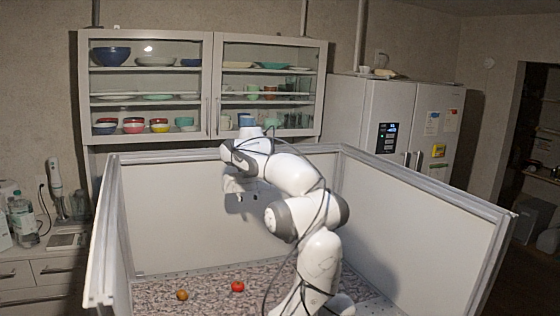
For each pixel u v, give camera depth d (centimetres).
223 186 127.0
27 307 140.0
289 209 82.5
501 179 247.5
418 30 242.9
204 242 158.2
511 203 347.4
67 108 166.7
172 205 146.6
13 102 153.9
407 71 249.3
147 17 170.2
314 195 88.2
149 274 151.0
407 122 171.2
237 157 106.0
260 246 171.7
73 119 169.6
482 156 252.6
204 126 167.8
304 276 81.2
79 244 146.0
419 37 245.0
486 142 248.5
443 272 117.1
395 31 235.0
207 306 133.8
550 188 344.2
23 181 166.2
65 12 152.3
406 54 244.5
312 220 83.3
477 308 99.1
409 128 172.9
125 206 138.0
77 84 165.5
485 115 247.6
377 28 228.5
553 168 310.5
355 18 219.6
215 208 155.5
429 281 123.4
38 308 142.3
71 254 142.8
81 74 137.6
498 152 239.1
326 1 208.0
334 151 168.2
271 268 166.0
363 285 155.0
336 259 80.0
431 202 122.5
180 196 147.0
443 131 184.0
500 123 236.0
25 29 146.7
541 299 242.7
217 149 146.4
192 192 148.8
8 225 148.0
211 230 157.9
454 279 112.4
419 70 253.7
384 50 235.8
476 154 257.7
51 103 162.4
